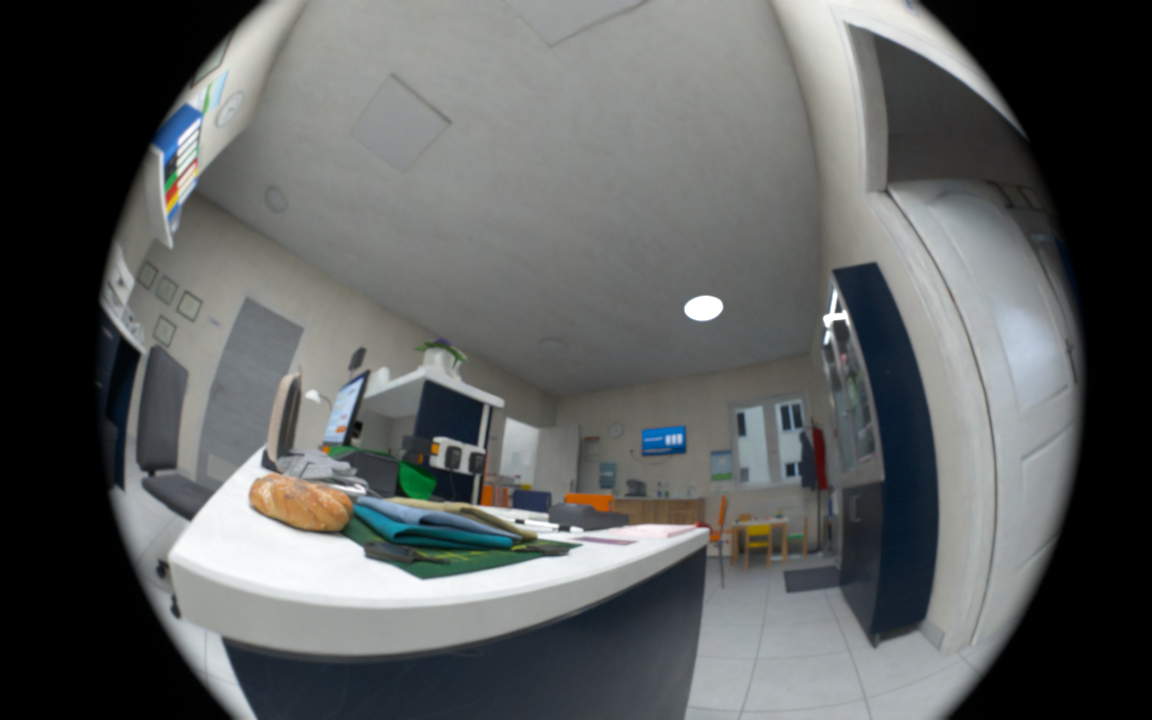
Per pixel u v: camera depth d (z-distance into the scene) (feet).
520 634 0.444
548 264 9.127
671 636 1.042
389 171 5.563
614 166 5.897
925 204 2.177
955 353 1.818
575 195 6.726
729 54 3.023
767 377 13.759
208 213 3.525
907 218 2.479
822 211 5.611
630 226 7.558
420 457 2.272
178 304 3.016
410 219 7.177
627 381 17.527
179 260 2.713
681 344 13.225
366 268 8.951
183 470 2.817
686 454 14.746
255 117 2.217
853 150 2.759
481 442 3.150
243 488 0.441
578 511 1.640
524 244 8.343
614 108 4.558
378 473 1.530
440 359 2.949
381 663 0.223
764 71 3.132
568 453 16.806
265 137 3.006
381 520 0.617
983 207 1.250
